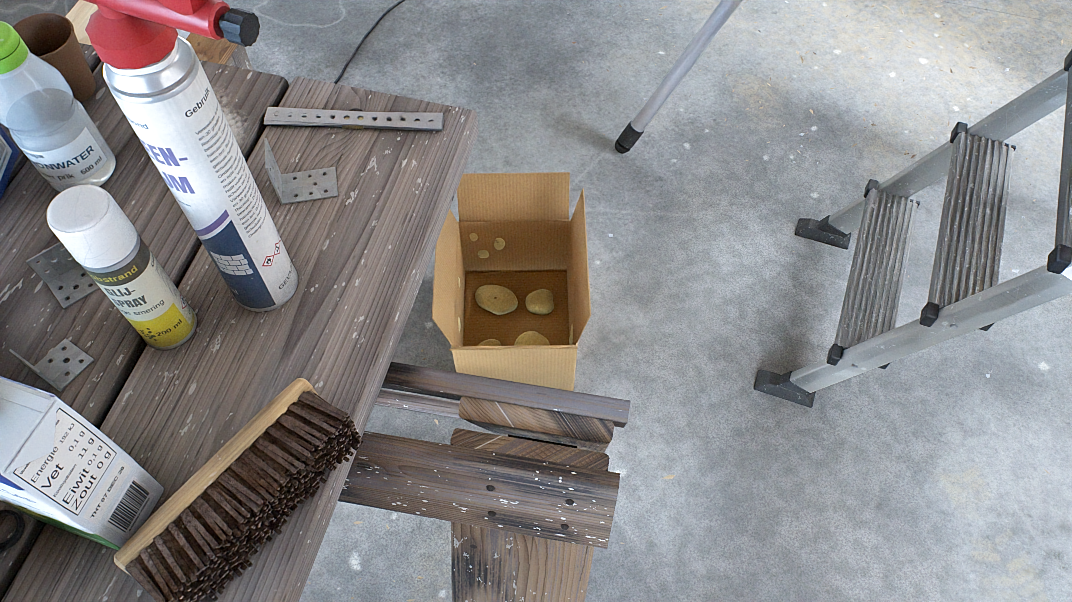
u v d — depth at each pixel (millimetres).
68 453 600
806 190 2048
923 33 2326
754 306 1881
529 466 796
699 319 1864
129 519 699
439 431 1728
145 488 708
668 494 1662
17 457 552
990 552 1607
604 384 1783
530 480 794
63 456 596
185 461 753
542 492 803
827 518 1638
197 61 606
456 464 798
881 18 2356
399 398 1346
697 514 1642
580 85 2225
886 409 1755
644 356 1817
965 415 1749
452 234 1699
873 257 1699
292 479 695
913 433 1728
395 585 1572
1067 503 1655
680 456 1702
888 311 1632
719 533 1623
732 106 2188
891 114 2174
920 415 1749
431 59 2273
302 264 860
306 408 718
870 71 2252
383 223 887
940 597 1564
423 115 957
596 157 2100
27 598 694
